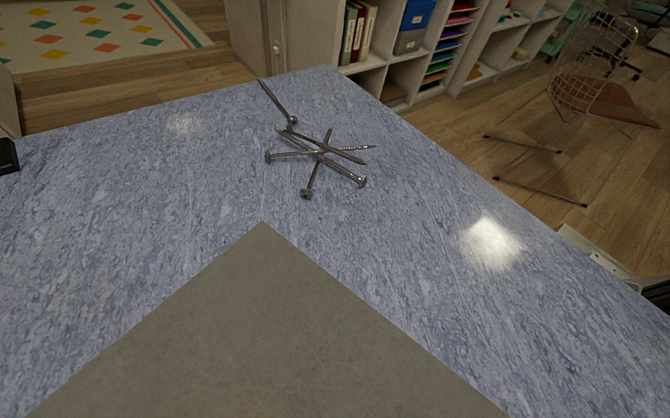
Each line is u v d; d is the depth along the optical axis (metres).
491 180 1.489
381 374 0.230
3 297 0.237
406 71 1.694
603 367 0.271
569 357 0.273
